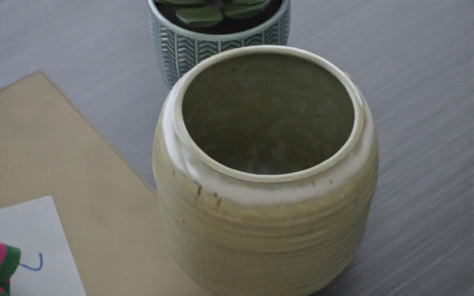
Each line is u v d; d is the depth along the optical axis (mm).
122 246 1109
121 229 1122
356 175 967
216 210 956
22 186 1155
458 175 1164
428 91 1236
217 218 960
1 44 1286
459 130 1201
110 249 1107
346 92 1044
